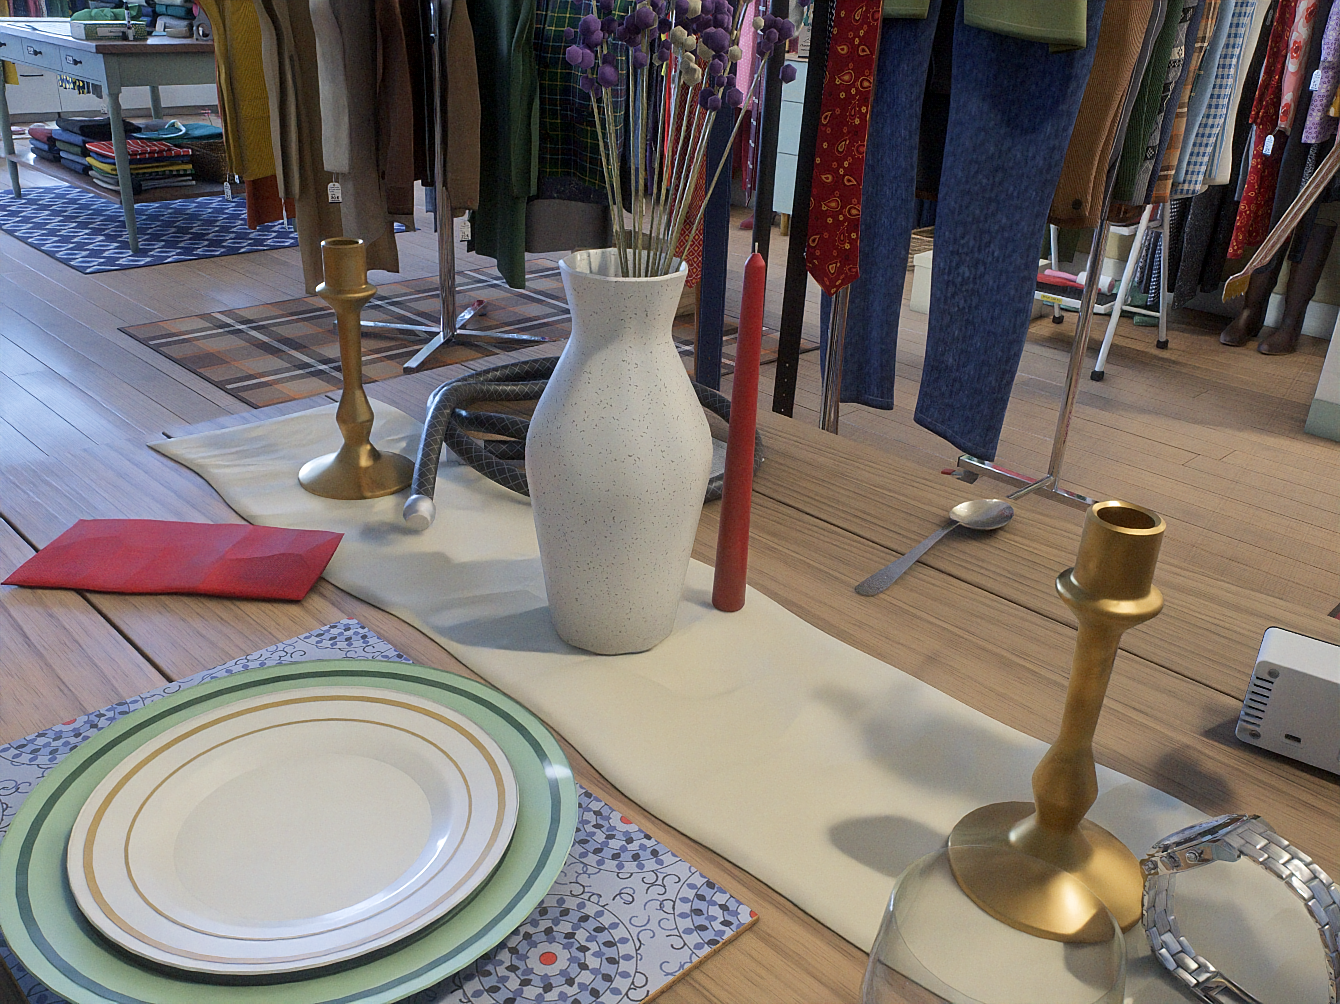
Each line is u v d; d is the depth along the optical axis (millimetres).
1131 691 706
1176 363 3865
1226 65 1994
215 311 3890
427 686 636
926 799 603
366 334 3722
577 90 3131
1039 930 518
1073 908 524
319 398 1094
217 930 476
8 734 618
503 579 793
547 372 1127
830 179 1558
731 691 684
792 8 5108
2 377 3229
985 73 1772
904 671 715
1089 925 520
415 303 4071
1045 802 532
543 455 661
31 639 702
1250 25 2003
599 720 652
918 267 4240
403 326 3675
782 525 893
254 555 795
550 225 3677
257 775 577
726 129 1470
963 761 633
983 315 1893
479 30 3012
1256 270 3266
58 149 5107
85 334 3606
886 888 543
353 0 2836
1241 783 629
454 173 2892
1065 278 3778
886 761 631
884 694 688
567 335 3813
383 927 477
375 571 794
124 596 752
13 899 481
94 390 3171
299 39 2906
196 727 589
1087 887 532
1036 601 803
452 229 3522
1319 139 3082
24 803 531
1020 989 492
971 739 652
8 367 3306
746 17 5117
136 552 795
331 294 854
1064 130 1721
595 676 691
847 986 491
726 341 3835
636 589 686
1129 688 709
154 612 736
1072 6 1617
